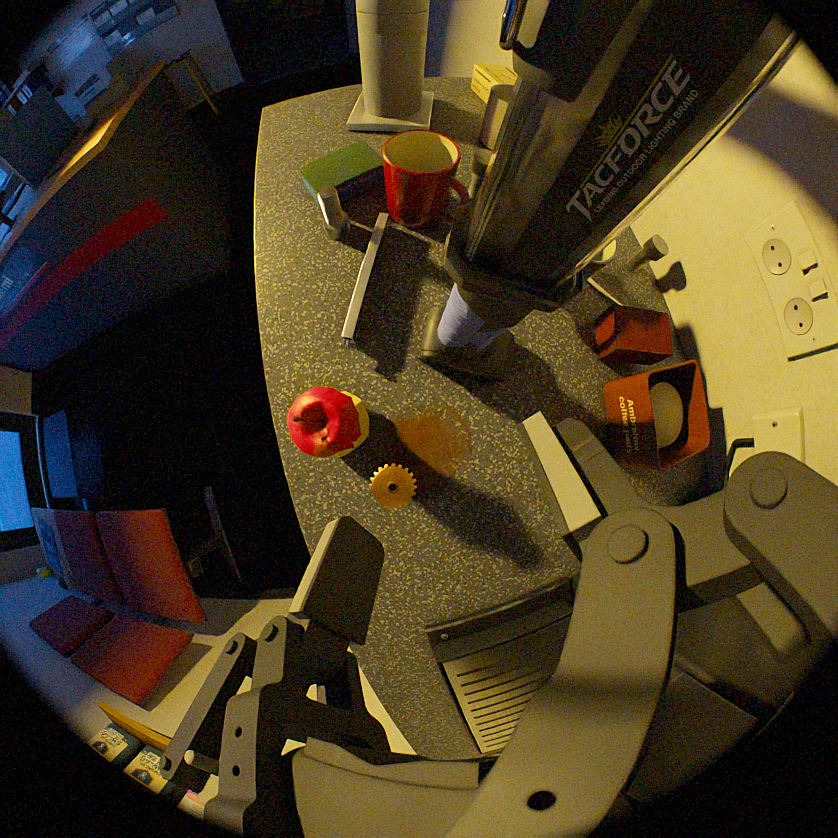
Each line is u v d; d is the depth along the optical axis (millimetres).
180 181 785
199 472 1062
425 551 253
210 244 1041
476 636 215
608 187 57
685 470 278
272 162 338
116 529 581
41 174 286
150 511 631
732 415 236
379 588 242
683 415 252
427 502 263
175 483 1039
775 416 157
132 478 1016
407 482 210
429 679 216
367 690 408
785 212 103
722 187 174
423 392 284
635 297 321
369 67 260
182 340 1175
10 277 375
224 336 1190
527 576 250
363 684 431
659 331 245
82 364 1104
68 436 998
